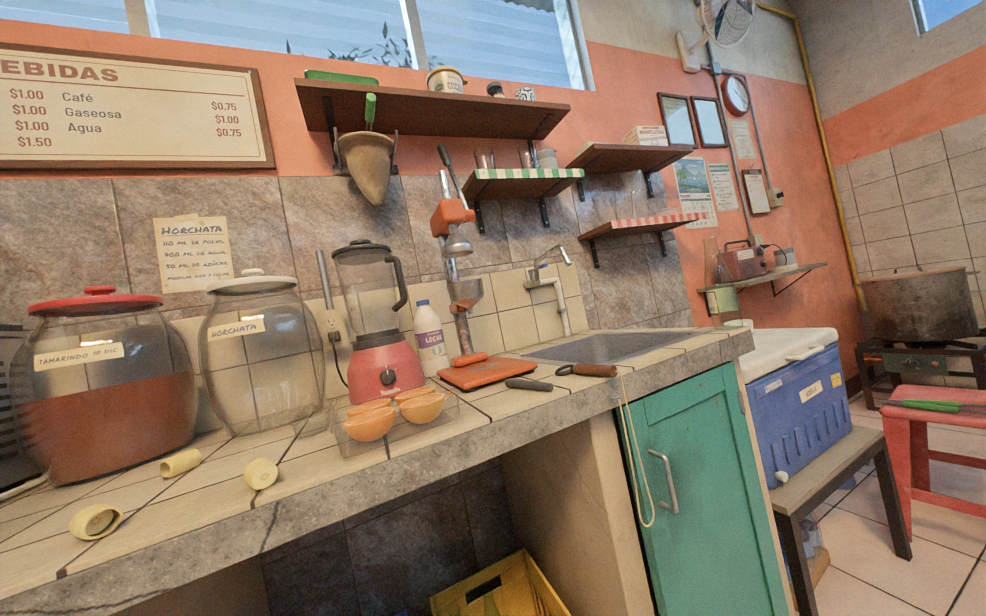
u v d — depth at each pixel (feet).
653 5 5.662
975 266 6.063
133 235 2.641
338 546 2.981
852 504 4.180
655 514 1.957
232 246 2.897
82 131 2.533
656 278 4.992
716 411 2.304
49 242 2.448
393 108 3.140
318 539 2.926
